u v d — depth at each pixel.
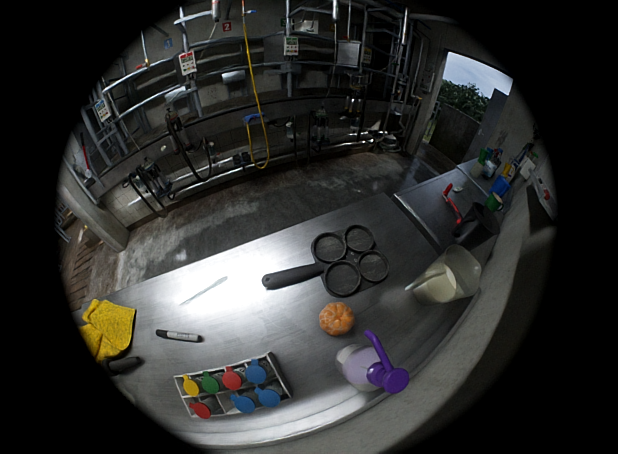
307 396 0.200
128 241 1.363
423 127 2.094
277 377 0.201
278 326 0.294
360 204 0.500
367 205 0.498
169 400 0.136
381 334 0.276
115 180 0.909
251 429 0.137
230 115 1.207
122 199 1.152
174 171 1.381
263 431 0.131
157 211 1.552
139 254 1.275
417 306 0.305
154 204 1.479
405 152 2.606
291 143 1.749
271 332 0.285
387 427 0.082
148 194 1.275
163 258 1.282
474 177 0.690
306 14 1.233
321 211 1.668
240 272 0.364
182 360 0.215
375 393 0.170
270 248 0.406
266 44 0.968
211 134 1.251
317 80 2.358
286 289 0.344
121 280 1.042
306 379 0.224
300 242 0.418
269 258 0.389
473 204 0.335
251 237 1.474
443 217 0.474
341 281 0.352
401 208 0.522
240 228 1.533
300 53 1.838
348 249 0.402
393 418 0.095
